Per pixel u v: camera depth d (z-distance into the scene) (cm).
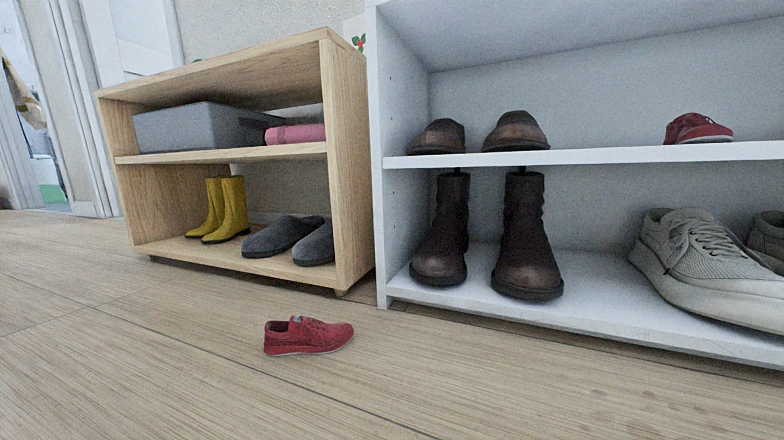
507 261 41.9
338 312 45.9
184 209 85.9
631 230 55.5
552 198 60.0
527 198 49.6
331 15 74.0
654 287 41.1
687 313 34.7
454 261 44.4
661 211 50.1
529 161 33.4
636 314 34.8
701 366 31.8
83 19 137.1
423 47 50.0
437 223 54.2
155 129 66.9
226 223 78.3
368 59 38.5
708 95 47.2
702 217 39.9
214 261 61.2
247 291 54.8
